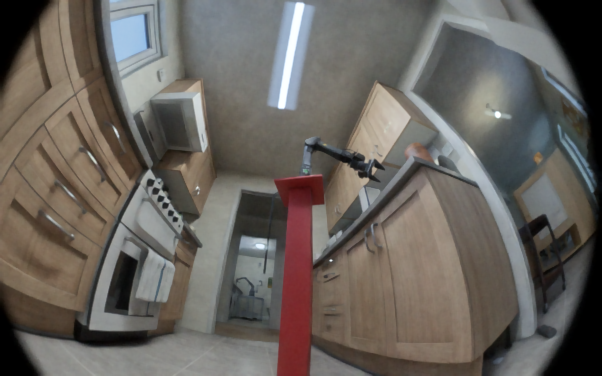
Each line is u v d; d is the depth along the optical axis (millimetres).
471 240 404
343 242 1218
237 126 2146
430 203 519
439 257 439
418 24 915
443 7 554
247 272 6226
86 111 278
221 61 1458
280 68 1545
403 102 1146
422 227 550
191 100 1175
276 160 2608
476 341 195
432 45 865
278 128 2161
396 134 1112
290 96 1804
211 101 1843
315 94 1765
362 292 860
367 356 675
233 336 1589
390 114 1199
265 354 1042
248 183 2702
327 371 696
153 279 654
